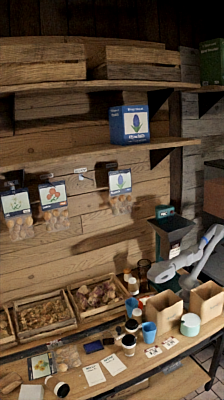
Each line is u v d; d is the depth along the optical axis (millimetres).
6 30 1018
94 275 1605
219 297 1212
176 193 1754
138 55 1059
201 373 1533
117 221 1569
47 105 1198
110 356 1083
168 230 1523
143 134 1235
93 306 1358
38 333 1200
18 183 1242
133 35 1304
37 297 1411
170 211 1476
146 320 1255
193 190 1793
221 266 1697
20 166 961
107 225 1545
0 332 1181
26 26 1051
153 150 1501
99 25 1205
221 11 1516
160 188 1650
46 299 1500
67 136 1289
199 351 1930
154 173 1598
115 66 1034
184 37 1449
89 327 1271
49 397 879
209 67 1399
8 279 1347
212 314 1233
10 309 1410
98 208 1486
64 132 1276
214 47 1321
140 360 1051
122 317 1287
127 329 1138
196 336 1151
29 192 1280
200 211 1884
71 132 1293
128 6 1236
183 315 1205
